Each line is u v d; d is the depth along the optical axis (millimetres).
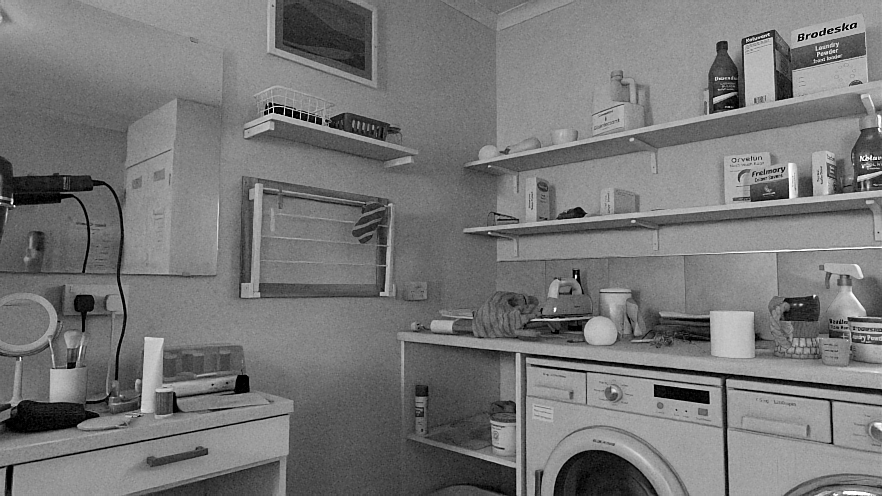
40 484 967
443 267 2384
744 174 1861
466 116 2542
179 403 1277
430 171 2350
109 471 1046
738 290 1922
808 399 1259
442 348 2329
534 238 2523
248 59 1756
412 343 2202
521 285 2547
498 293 2018
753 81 1729
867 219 1694
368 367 2059
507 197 2640
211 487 1564
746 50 1748
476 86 2606
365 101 2103
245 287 1673
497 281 2643
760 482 1318
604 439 1545
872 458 1178
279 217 1813
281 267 1810
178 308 1565
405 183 2239
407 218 2239
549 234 2470
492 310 1977
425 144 2334
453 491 2274
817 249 1768
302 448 1839
